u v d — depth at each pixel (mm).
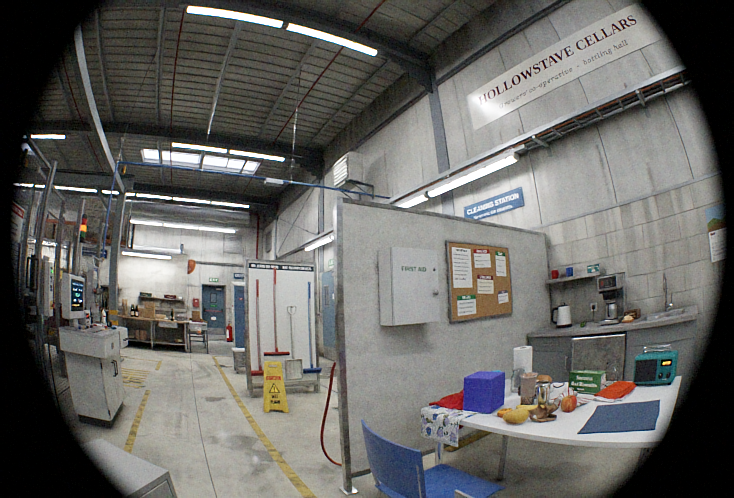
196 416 2773
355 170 6396
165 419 2449
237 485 1536
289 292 4544
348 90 6557
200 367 5474
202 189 11197
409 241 2248
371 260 2064
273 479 1719
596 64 2599
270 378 3503
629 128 2354
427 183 4665
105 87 4607
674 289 1866
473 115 4372
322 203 8720
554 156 3236
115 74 4511
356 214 2073
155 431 2076
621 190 2489
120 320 6734
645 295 2160
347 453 1690
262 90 6280
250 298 4236
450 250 2408
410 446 1925
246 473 1744
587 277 2795
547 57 3206
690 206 1750
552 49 3120
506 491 1378
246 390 4229
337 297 1893
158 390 3396
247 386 4261
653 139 2103
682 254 1822
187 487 1325
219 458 1903
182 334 7676
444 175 4369
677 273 1856
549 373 2480
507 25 3729
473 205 4313
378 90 6590
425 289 2038
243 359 5653
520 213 3644
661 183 2058
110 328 2459
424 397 2064
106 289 6666
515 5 3544
